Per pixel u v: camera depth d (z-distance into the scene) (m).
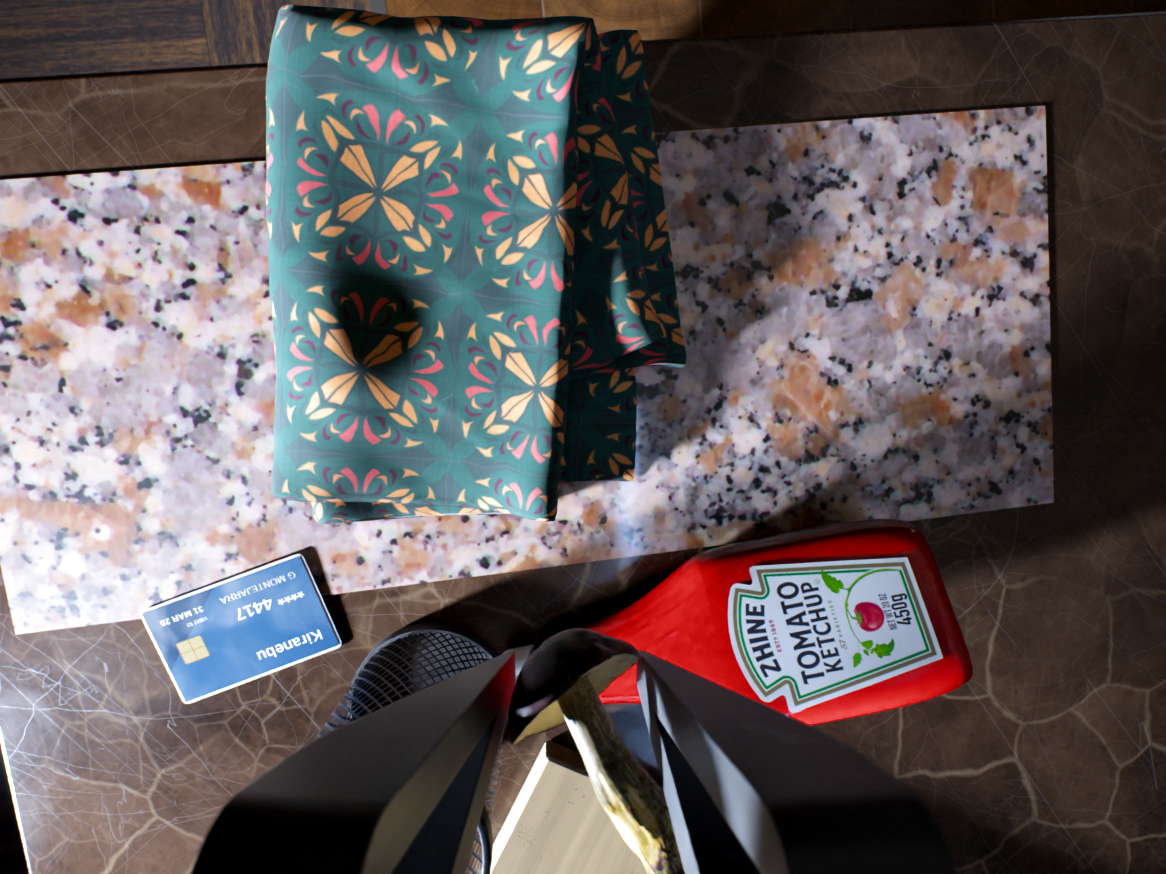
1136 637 0.295
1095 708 0.297
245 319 0.243
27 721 0.252
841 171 0.259
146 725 0.256
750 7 1.020
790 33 0.253
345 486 0.238
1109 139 0.269
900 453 0.274
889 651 0.213
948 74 0.260
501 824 0.275
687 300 0.259
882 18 1.042
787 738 0.078
